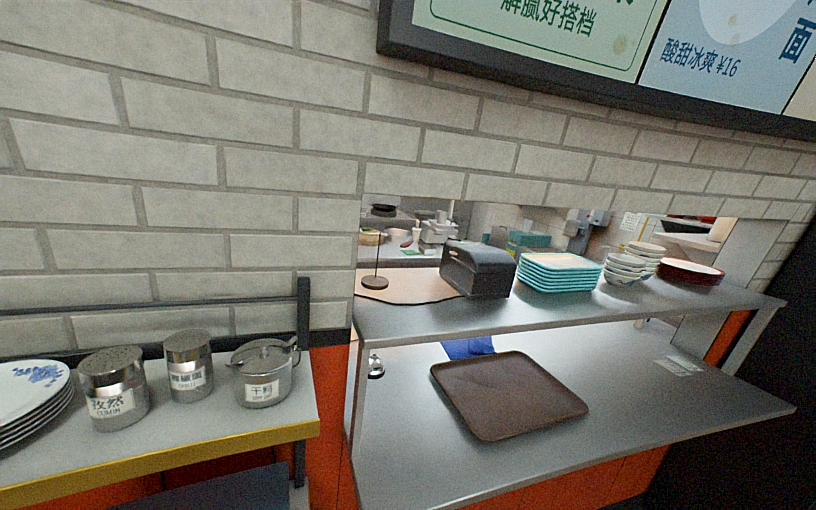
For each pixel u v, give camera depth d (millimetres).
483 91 613
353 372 1016
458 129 625
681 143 843
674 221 2600
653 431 935
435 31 480
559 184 758
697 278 1172
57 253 483
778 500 1277
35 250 474
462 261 858
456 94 595
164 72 447
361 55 519
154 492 691
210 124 485
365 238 2927
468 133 635
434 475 718
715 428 999
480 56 516
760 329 1200
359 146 571
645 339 1468
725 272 1294
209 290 574
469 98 606
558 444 843
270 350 512
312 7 476
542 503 1360
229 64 467
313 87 513
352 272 658
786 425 1247
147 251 519
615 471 1487
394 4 449
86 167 457
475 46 507
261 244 575
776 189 1057
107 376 403
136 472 401
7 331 500
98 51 422
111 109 444
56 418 447
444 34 485
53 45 409
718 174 939
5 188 441
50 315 512
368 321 679
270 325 639
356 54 516
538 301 889
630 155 803
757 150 953
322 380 733
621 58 606
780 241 1193
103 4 411
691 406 1065
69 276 498
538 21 527
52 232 472
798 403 1219
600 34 573
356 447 725
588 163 764
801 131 867
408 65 549
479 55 515
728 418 1038
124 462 390
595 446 853
